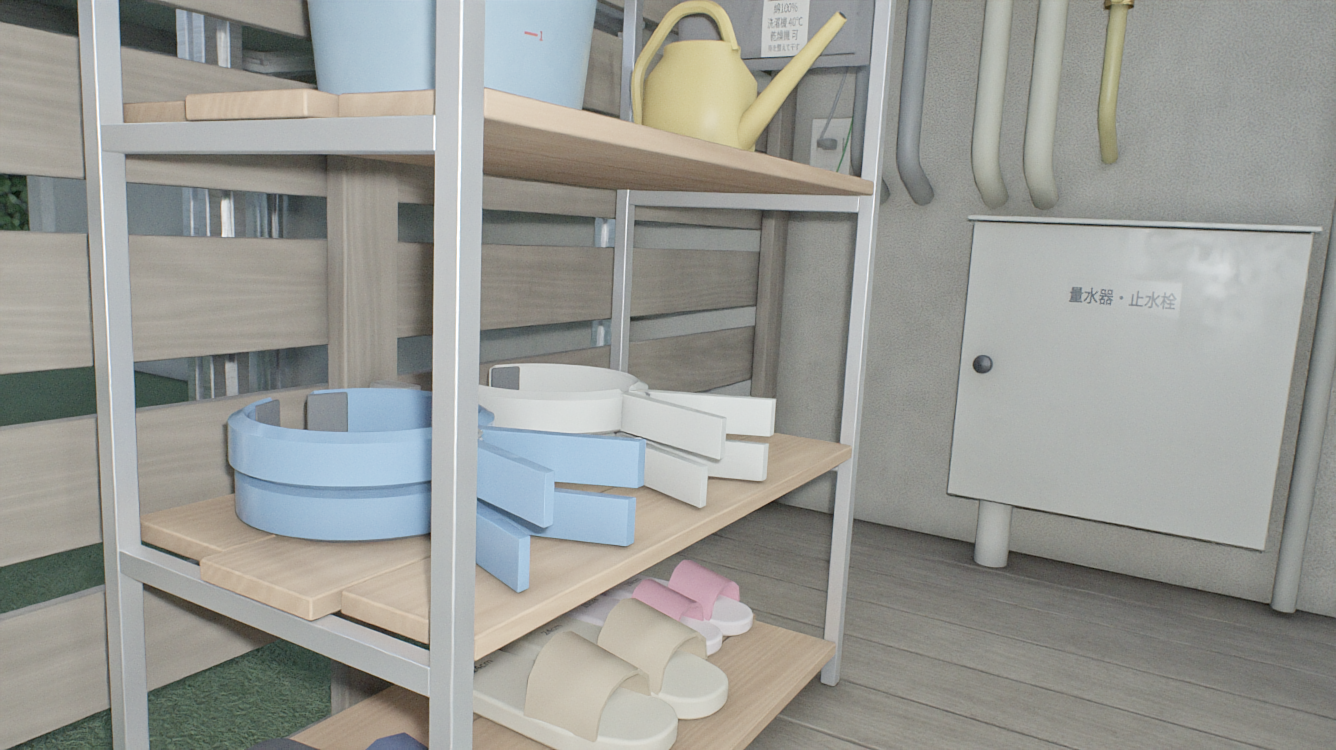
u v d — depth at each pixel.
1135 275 1.212
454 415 0.443
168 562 0.596
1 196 5.032
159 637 0.733
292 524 0.595
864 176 0.942
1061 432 1.280
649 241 1.812
